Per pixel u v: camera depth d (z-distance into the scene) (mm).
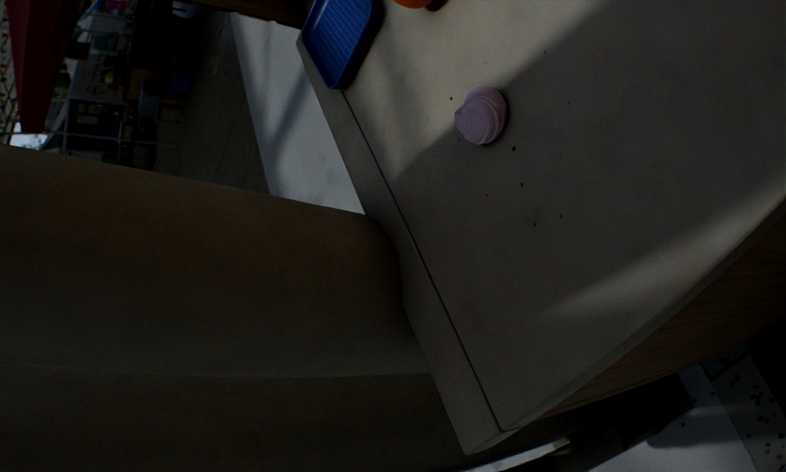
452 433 787
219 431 591
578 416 997
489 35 383
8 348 276
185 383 626
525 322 339
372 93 528
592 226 298
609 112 289
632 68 274
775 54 196
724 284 297
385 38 514
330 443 666
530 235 341
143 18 7434
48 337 287
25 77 4797
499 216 367
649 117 265
